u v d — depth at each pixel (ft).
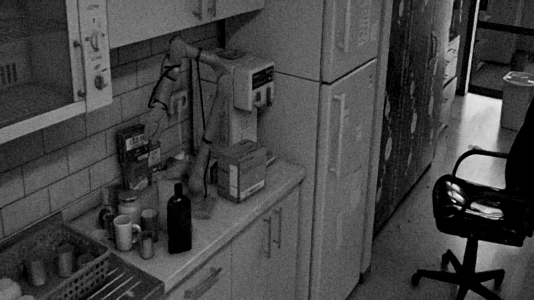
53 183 6.842
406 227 13.490
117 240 6.543
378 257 12.316
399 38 11.591
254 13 8.788
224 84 6.977
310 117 8.637
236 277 7.692
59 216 6.967
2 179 6.219
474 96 22.846
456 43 18.269
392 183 13.053
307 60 8.422
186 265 6.412
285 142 9.038
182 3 6.849
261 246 8.178
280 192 8.177
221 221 7.270
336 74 8.418
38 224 6.710
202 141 7.246
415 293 11.232
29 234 6.621
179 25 6.873
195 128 8.892
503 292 11.364
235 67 8.143
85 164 7.236
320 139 8.626
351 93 9.088
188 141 9.028
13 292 5.607
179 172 8.087
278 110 8.967
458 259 12.358
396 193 13.512
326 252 9.375
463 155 11.358
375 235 13.118
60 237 6.824
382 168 12.160
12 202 6.383
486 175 16.236
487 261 12.330
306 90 8.562
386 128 11.904
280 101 8.901
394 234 13.188
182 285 6.594
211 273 7.108
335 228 9.547
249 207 7.622
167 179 8.274
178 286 6.526
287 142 9.014
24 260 6.081
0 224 6.297
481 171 16.466
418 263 12.167
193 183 7.231
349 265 10.553
